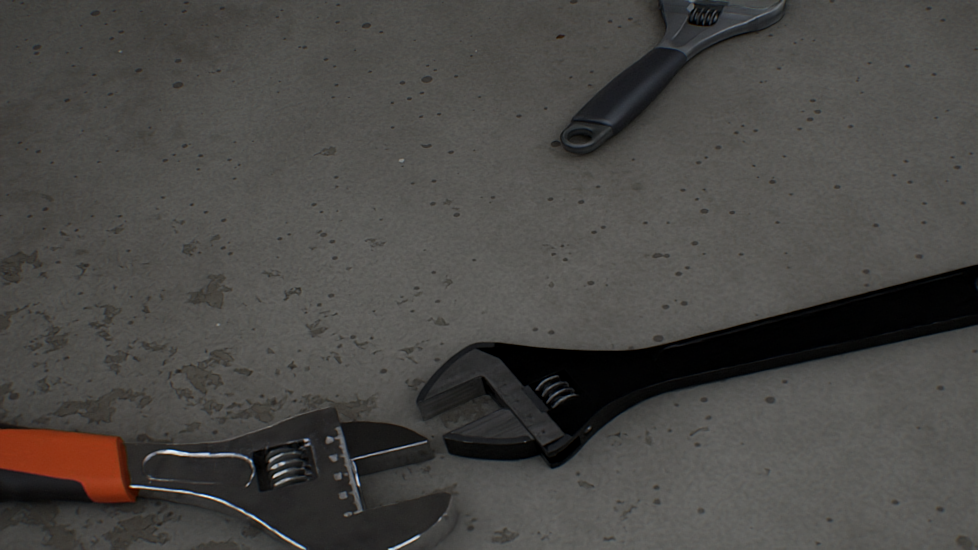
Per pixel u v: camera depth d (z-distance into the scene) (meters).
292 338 0.624
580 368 0.574
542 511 0.550
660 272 0.622
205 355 0.623
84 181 0.708
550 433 0.554
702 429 0.565
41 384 0.624
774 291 0.607
